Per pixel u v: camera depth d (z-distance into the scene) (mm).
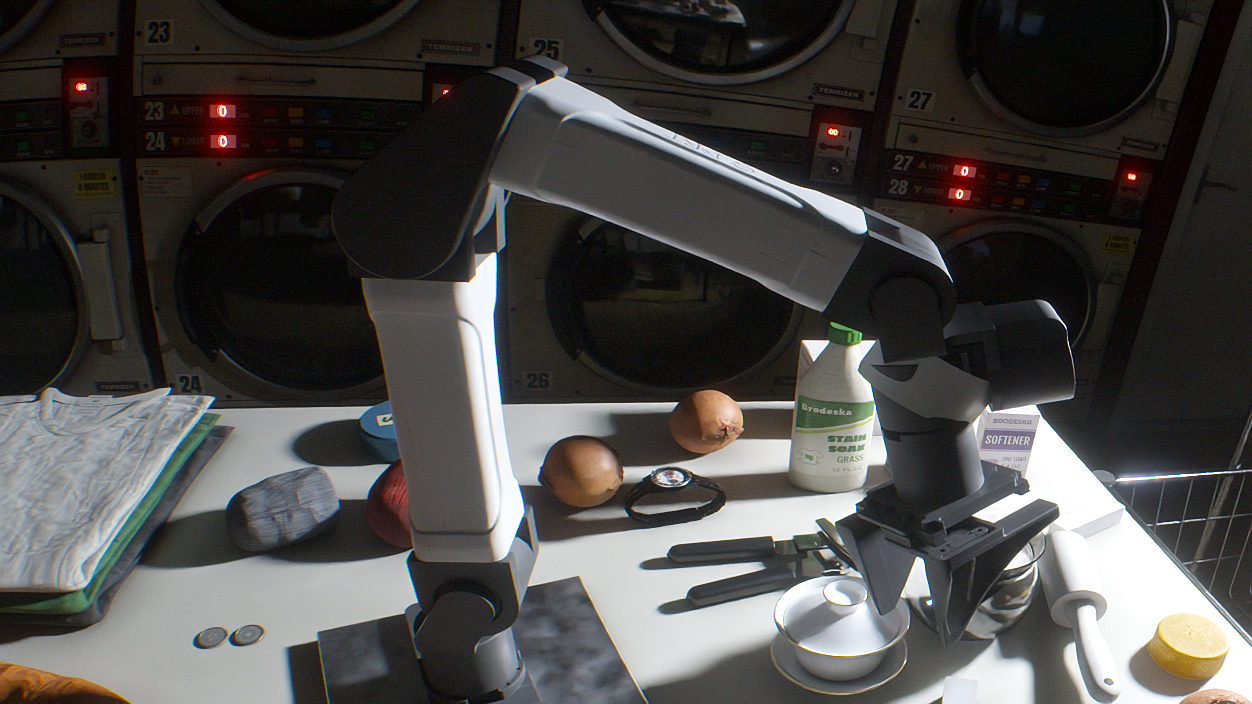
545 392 1898
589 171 359
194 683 381
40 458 397
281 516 502
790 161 1971
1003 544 558
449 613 420
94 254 1048
